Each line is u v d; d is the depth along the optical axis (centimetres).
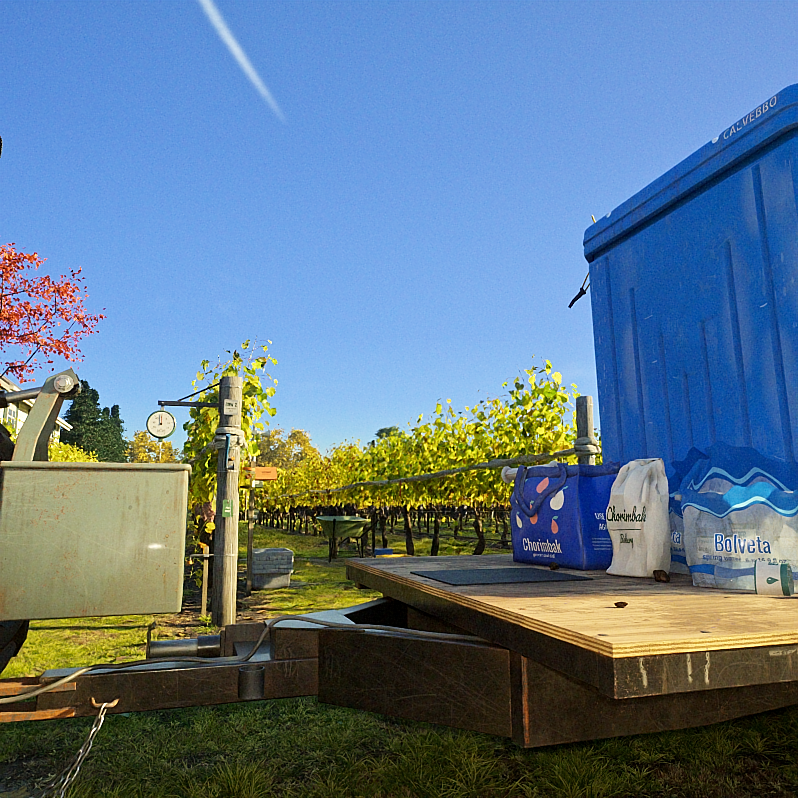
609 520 171.7
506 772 186.5
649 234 219.5
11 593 105.0
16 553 106.2
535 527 201.2
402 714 129.6
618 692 84.0
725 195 188.2
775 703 129.7
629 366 227.3
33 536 107.3
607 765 192.4
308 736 214.6
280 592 590.0
